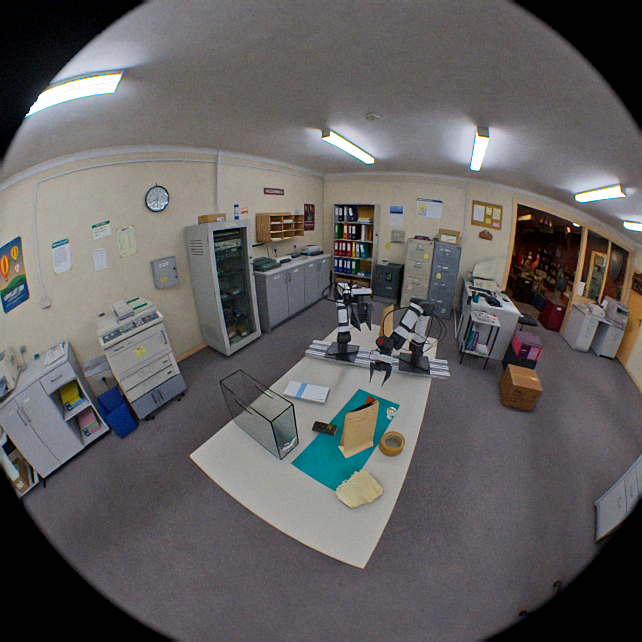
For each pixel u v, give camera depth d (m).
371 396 1.112
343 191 4.402
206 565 0.557
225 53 0.505
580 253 2.327
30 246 0.532
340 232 4.598
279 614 0.340
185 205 2.091
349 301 1.105
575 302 2.637
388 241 4.370
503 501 0.870
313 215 4.504
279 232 3.399
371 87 1.007
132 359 1.355
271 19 0.315
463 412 1.788
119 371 1.240
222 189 2.479
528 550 0.385
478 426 1.598
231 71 0.697
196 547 0.656
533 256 7.458
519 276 4.687
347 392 1.147
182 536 0.693
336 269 4.814
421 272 3.679
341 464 0.751
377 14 0.288
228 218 2.718
